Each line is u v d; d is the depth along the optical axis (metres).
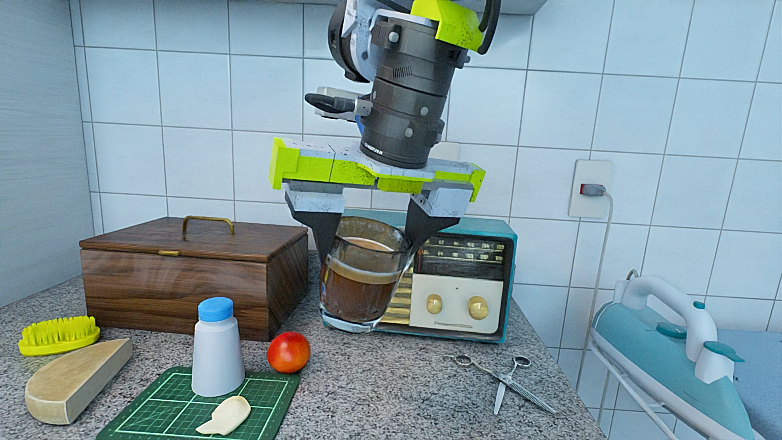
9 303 0.674
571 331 0.864
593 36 0.739
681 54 0.740
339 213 0.295
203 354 0.448
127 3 0.753
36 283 0.722
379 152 0.282
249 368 0.519
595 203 0.796
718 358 0.469
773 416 0.483
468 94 0.768
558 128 0.775
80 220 0.812
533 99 0.766
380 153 0.283
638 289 0.626
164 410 0.429
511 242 0.569
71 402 0.405
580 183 0.788
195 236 0.637
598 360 0.876
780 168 0.778
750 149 0.772
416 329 0.615
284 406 0.446
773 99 0.751
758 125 0.762
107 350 0.493
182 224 0.663
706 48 0.737
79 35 0.768
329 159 0.278
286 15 0.748
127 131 0.804
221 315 0.450
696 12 0.725
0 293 0.658
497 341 0.604
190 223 0.724
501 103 0.769
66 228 0.779
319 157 0.274
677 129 0.769
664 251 0.820
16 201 0.675
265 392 0.469
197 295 0.580
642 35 0.736
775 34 0.728
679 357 0.516
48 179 0.733
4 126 0.648
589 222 0.812
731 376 0.469
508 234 0.570
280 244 0.619
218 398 0.454
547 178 0.796
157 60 0.773
